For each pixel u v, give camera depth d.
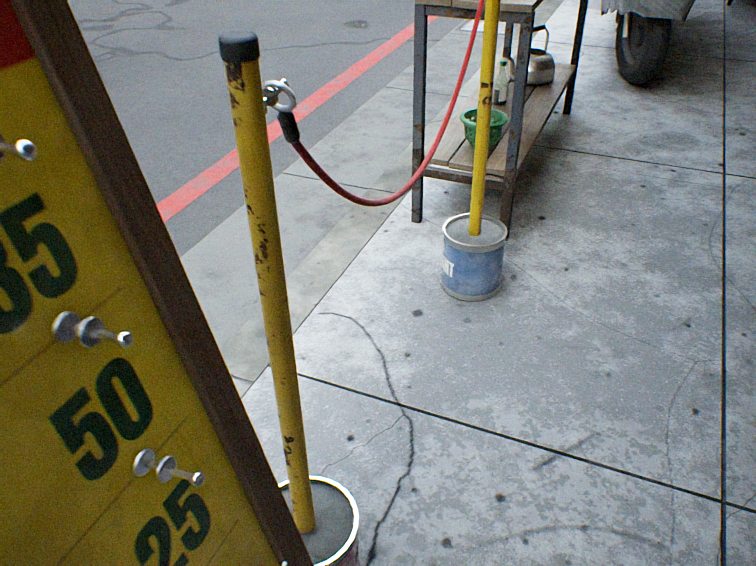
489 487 1.305
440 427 1.434
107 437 0.475
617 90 3.103
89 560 0.464
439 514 1.257
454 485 1.311
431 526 1.237
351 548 1.029
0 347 0.401
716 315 1.729
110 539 0.480
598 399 1.493
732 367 1.569
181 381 0.540
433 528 1.233
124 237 0.483
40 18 0.410
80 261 0.450
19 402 0.413
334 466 1.354
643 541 1.203
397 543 1.209
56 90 0.428
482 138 1.590
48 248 0.428
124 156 0.472
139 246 0.487
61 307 0.438
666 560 1.172
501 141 2.125
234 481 0.605
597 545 1.199
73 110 0.434
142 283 0.500
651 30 2.888
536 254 1.980
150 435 0.512
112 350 0.477
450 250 1.742
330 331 1.705
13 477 0.411
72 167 0.443
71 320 0.442
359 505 1.277
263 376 1.574
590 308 1.763
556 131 2.725
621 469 1.335
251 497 0.621
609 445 1.385
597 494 1.287
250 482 0.614
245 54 0.602
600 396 1.500
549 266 1.927
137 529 0.503
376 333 1.695
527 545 1.201
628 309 1.757
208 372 0.558
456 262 1.744
